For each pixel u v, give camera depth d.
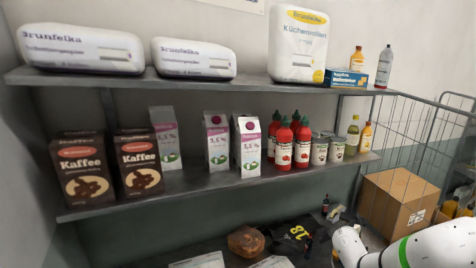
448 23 1.687
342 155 1.226
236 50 1.005
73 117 0.806
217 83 0.748
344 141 1.193
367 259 0.865
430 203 1.691
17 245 0.551
